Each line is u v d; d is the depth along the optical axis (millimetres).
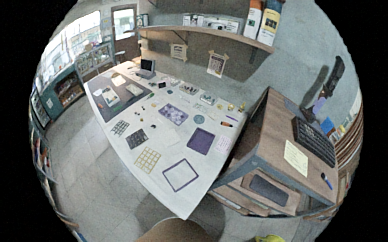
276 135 250
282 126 277
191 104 628
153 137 458
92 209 538
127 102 580
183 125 521
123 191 808
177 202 299
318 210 125
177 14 464
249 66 469
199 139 474
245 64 476
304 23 157
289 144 232
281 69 374
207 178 367
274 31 235
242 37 268
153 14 526
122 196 770
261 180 380
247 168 248
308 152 215
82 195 586
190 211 282
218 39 467
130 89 671
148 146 426
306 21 141
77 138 1039
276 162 196
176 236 292
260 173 432
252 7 223
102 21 1244
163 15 505
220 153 441
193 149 435
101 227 437
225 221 735
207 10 376
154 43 718
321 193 116
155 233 318
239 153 501
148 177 342
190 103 633
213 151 445
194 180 358
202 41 522
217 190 601
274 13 180
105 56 1995
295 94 388
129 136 439
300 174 171
